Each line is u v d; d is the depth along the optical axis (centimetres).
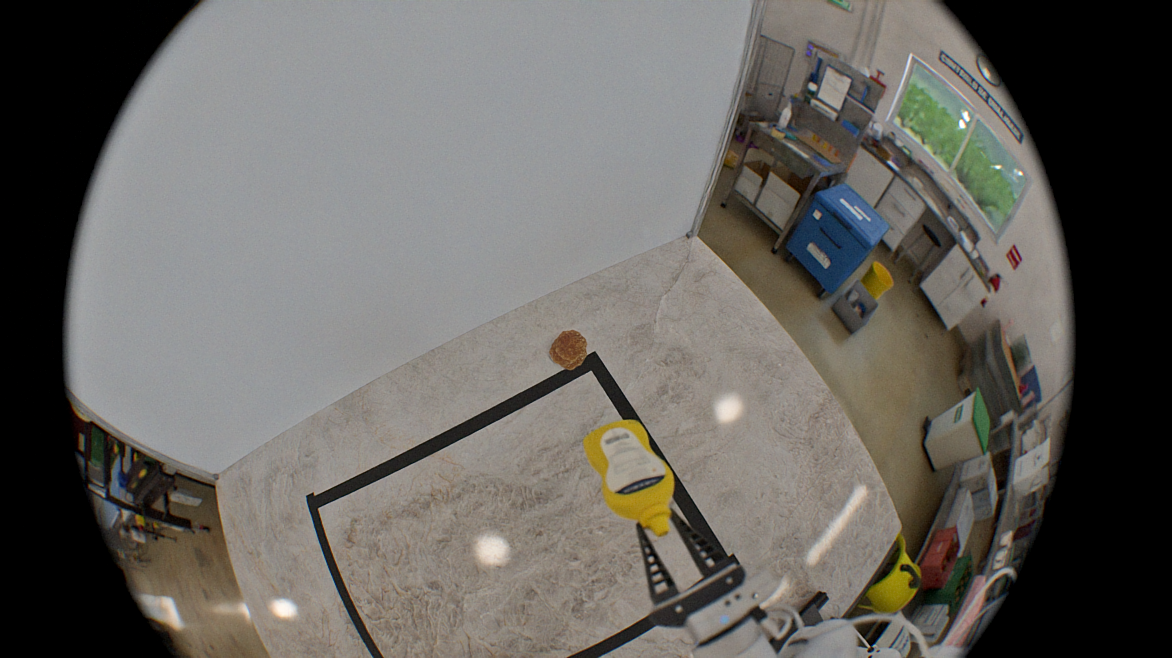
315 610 39.1
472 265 60.8
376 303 53.8
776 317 173.9
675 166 65.6
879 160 171.2
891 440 127.7
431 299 61.7
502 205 52.9
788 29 179.2
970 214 101.8
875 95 88.8
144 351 17.7
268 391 49.7
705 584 25.4
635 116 49.0
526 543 53.7
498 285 69.8
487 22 24.8
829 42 147.4
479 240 56.7
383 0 15.5
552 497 58.4
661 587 48.4
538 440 64.2
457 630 43.1
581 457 62.4
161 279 17.1
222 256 25.7
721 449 62.2
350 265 44.1
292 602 38.3
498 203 52.1
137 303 13.5
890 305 182.6
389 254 47.5
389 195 39.3
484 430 65.2
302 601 39.4
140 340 16.2
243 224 25.7
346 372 62.4
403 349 68.5
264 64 12.4
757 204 196.1
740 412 66.2
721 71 45.0
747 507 55.4
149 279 14.7
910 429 128.7
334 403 67.0
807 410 65.3
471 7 21.9
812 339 165.9
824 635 12.0
